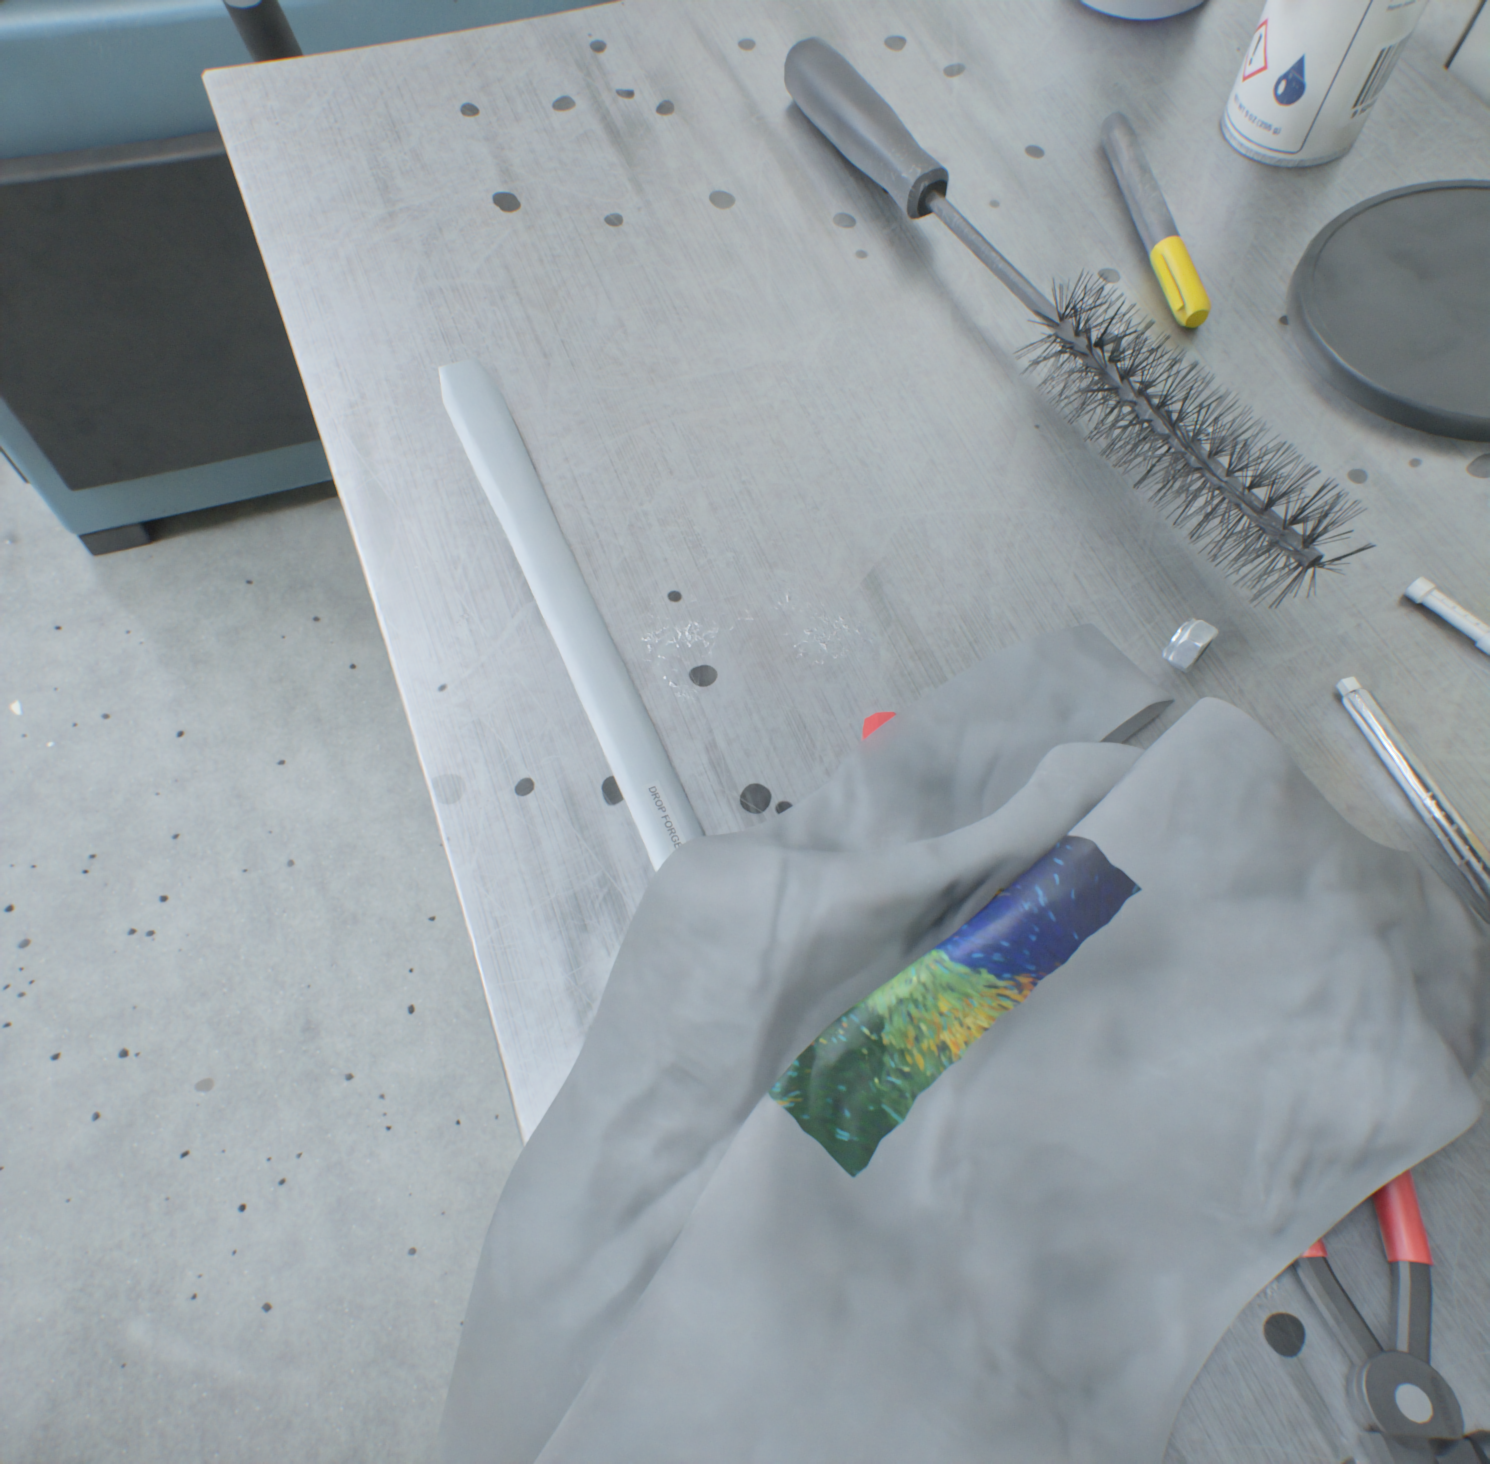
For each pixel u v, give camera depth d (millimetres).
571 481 546
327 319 593
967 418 568
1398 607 514
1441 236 608
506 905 443
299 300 598
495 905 443
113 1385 1141
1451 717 488
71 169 1192
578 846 455
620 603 512
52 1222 1206
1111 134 648
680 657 499
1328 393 574
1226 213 636
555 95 680
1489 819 466
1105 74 691
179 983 1319
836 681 494
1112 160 645
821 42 660
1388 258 601
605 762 473
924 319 600
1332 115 630
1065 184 648
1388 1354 367
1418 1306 375
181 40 1164
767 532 533
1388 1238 385
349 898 1367
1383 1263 390
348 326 591
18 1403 1137
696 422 565
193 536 1620
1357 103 628
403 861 1390
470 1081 1267
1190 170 652
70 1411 1133
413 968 1326
